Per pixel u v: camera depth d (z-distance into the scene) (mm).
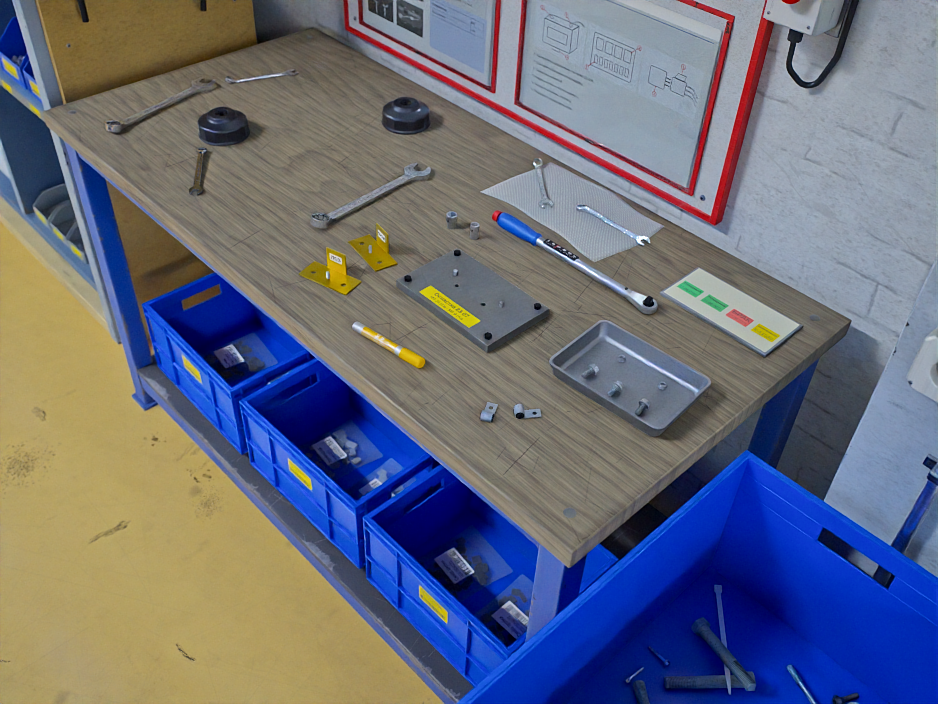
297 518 2068
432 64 2087
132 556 2140
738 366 1446
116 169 1791
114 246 2161
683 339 1488
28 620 2008
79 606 2038
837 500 1344
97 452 2368
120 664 1941
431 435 1312
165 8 2185
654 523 2100
